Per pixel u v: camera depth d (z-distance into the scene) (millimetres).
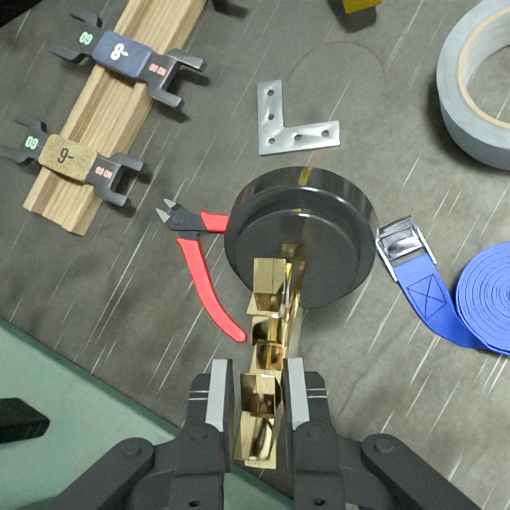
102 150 484
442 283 393
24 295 514
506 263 370
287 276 235
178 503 149
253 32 479
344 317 423
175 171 484
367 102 440
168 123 493
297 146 448
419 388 399
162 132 493
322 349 424
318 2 465
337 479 154
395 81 436
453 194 411
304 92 457
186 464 167
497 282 370
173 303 467
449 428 390
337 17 458
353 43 450
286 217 275
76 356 488
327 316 427
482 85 415
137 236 486
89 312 491
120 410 440
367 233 287
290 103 460
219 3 494
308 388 205
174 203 472
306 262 283
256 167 461
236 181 465
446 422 391
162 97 462
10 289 520
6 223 532
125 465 167
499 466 377
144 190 491
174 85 496
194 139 482
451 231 408
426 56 431
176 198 480
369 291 420
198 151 480
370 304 418
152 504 175
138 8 498
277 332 229
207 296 448
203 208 471
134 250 485
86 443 445
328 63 455
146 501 174
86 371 476
